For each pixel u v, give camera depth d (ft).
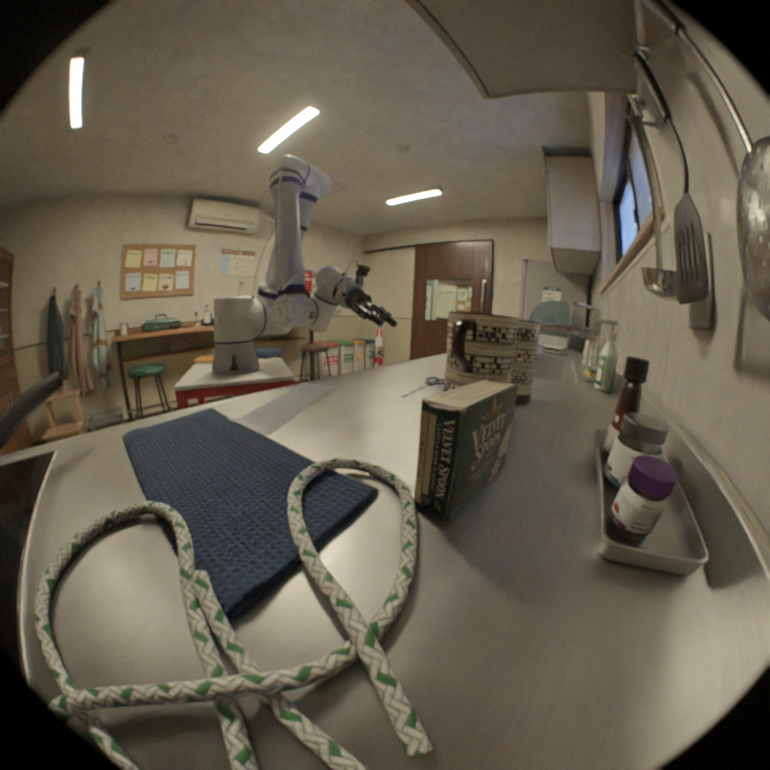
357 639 0.247
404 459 0.869
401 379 1.958
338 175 6.348
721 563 0.169
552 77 0.696
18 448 1.950
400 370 2.268
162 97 1.594
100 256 4.229
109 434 0.733
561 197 3.963
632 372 0.711
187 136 3.041
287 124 3.505
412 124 3.908
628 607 0.246
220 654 0.202
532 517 0.570
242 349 2.918
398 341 12.894
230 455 0.761
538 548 0.465
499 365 1.020
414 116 3.623
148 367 4.912
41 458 0.388
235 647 0.208
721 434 0.389
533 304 7.110
